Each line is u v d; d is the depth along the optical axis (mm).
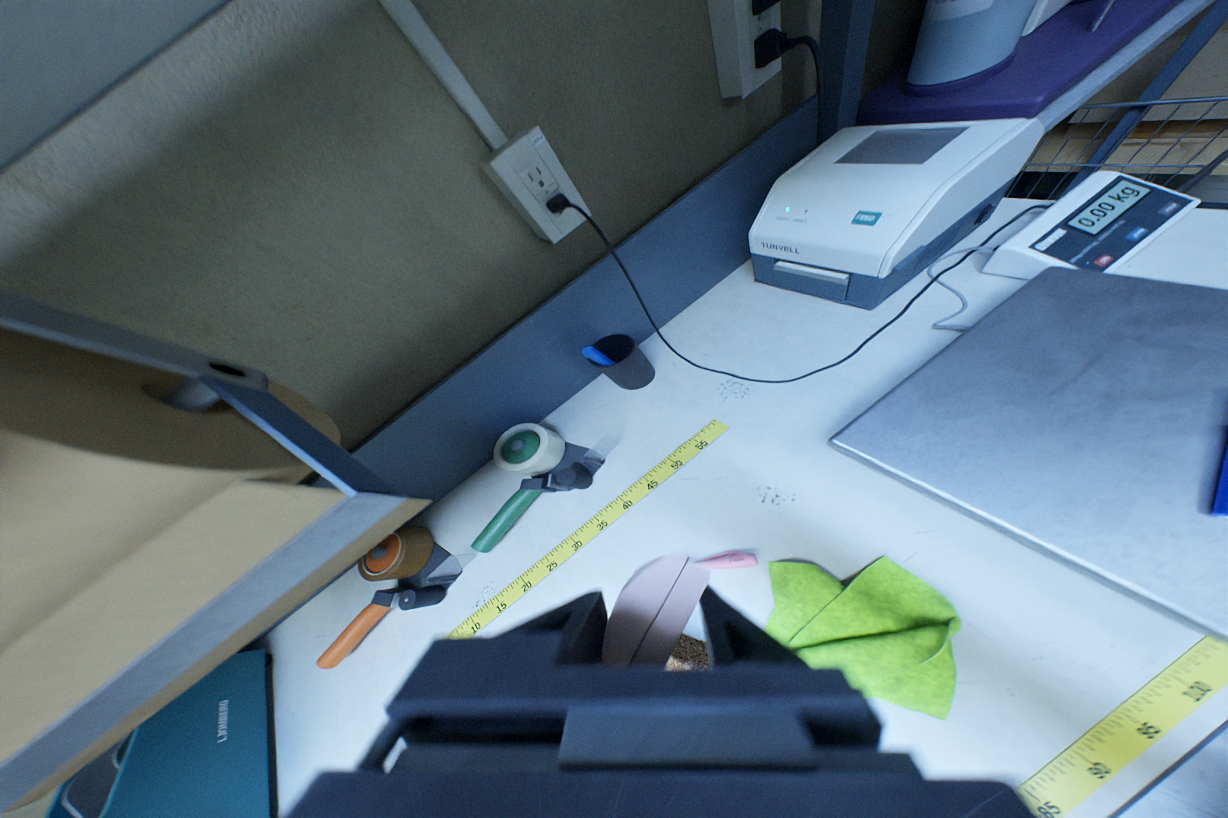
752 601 359
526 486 497
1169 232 385
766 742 54
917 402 344
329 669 517
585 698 62
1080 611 274
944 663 273
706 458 458
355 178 320
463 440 535
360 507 195
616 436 532
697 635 363
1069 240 384
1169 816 312
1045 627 276
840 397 431
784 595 344
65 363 176
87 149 238
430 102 313
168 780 404
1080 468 275
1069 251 381
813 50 374
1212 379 272
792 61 476
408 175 339
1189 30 758
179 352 197
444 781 52
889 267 395
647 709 61
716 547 399
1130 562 241
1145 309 312
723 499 423
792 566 354
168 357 187
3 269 253
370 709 460
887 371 425
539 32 320
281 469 205
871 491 368
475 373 460
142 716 278
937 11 415
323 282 361
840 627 314
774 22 393
